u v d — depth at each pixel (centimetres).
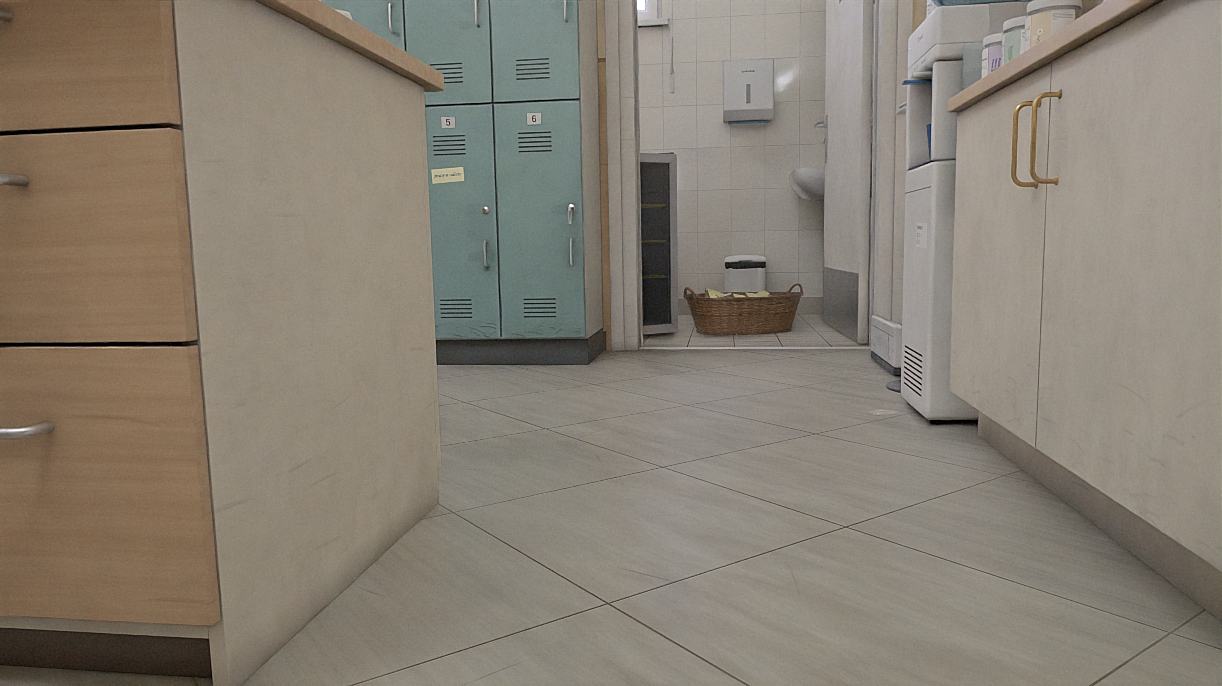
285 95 95.2
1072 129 120.4
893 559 116.5
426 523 135.7
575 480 158.7
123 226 77.3
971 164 169.8
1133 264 102.6
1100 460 111.8
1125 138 104.5
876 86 330.1
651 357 326.1
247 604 87.3
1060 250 125.0
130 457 80.2
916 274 207.5
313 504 101.5
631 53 333.1
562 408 228.5
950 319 194.8
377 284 120.5
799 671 86.8
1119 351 106.4
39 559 83.0
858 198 345.8
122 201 77.0
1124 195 104.8
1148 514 99.1
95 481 81.0
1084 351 116.8
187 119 77.7
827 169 425.0
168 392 78.8
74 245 78.2
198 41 79.3
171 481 79.9
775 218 499.0
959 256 178.8
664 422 208.2
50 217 78.2
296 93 97.7
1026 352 139.3
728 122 488.6
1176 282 92.8
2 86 77.2
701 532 128.9
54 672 89.3
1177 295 92.6
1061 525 128.6
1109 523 123.4
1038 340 133.9
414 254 135.0
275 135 93.0
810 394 241.7
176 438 79.3
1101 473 111.5
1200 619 96.2
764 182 497.3
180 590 81.2
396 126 127.7
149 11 74.4
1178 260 92.4
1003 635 93.6
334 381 107.1
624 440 190.0
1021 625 95.9
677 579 111.2
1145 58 99.4
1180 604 100.3
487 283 306.1
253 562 88.4
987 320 159.9
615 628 97.4
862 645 92.0
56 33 75.8
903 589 106.4
